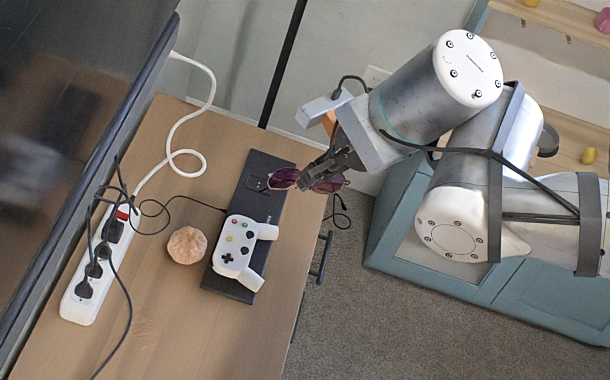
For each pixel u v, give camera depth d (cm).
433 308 228.7
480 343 225.1
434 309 228.5
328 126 117.6
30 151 73.1
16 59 61.5
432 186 95.7
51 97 73.8
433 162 100.8
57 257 103.9
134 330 139.0
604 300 216.7
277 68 195.9
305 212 165.2
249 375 139.0
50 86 72.4
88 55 81.5
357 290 226.0
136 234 151.6
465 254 95.6
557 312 223.9
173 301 144.5
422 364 216.0
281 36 219.0
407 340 219.6
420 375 213.7
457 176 94.1
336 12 210.2
